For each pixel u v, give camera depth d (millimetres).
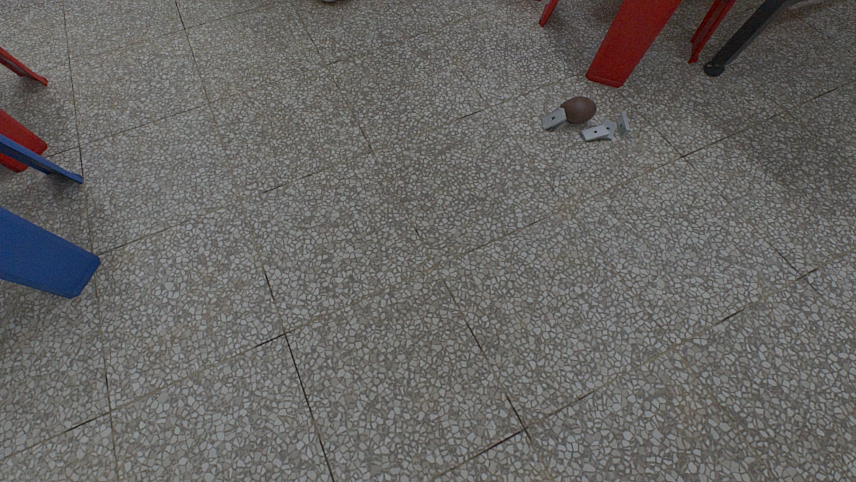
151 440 599
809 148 818
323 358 647
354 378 632
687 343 645
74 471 582
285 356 649
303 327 670
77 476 579
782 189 775
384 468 575
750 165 802
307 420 605
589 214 758
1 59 911
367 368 638
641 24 787
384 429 598
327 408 612
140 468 582
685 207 761
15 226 589
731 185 782
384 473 572
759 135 836
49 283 654
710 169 800
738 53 861
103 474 579
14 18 1068
